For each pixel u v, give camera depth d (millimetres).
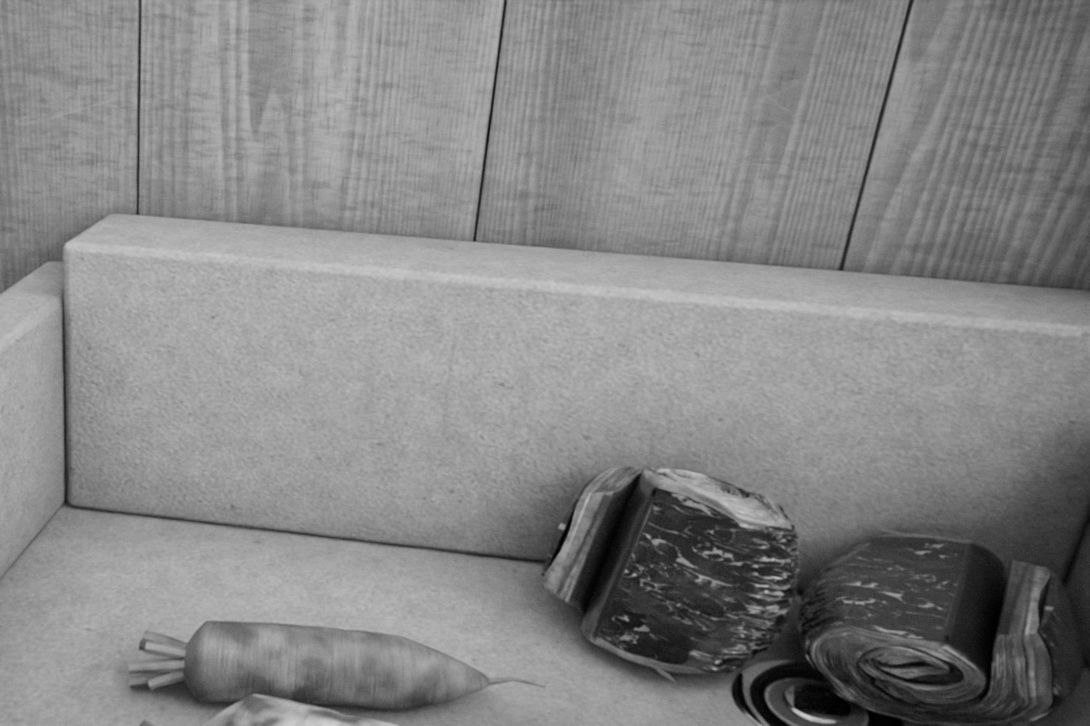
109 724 500
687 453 598
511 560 641
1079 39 566
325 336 607
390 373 609
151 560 626
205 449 644
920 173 601
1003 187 597
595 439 604
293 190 660
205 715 508
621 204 633
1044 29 567
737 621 521
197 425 640
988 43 573
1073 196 593
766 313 564
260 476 645
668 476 546
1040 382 555
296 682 500
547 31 605
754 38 590
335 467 635
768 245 628
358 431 625
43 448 631
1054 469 569
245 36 632
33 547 634
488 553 640
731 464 596
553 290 578
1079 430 560
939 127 592
